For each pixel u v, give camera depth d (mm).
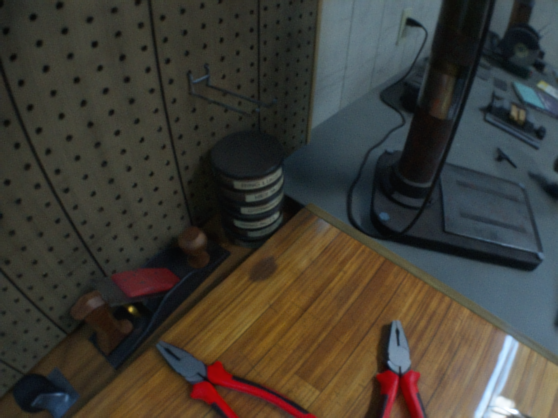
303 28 460
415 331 388
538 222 550
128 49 269
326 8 513
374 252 469
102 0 215
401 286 433
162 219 439
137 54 281
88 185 312
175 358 344
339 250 469
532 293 443
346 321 398
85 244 344
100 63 253
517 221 507
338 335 385
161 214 432
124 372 333
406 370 341
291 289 426
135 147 343
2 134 201
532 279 461
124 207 371
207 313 396
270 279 434
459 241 479
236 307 405
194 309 399
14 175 229
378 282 436
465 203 529
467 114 804
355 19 604
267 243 472
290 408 309
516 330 382
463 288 453
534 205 582
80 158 288
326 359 364
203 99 357
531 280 460
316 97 651
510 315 419
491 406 308
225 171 400
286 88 512
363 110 762
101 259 375
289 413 311
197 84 368
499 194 549
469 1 289
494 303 434
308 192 571
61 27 199
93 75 254
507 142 733
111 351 374
